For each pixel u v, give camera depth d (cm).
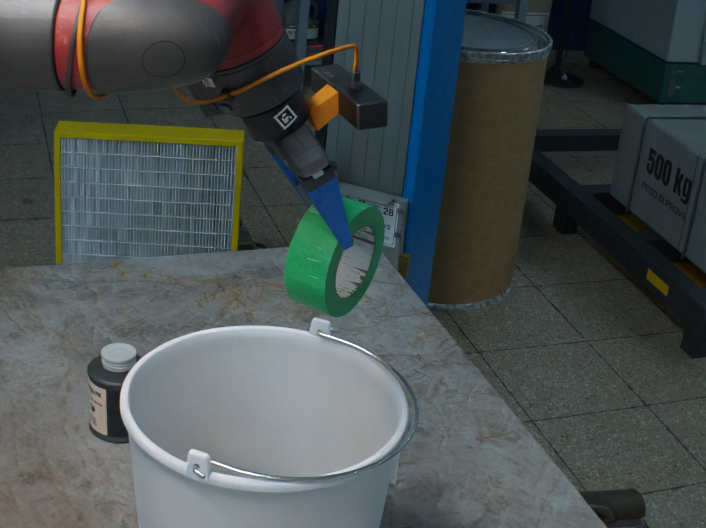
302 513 113.2
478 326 385.6
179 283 204.8
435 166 325.7
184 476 112.3
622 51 649.4
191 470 110.3
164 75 88.2
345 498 115.2
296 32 574.3
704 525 297.1
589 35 683.0
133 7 85.8
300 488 110.5
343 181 320.3
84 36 85.8
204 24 87.2
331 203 108.1
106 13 85.5
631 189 431.5
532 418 338.1
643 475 316.2
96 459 156.2
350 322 198.0
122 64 86.8
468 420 174.2
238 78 101.4
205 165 356.7
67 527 142.5
